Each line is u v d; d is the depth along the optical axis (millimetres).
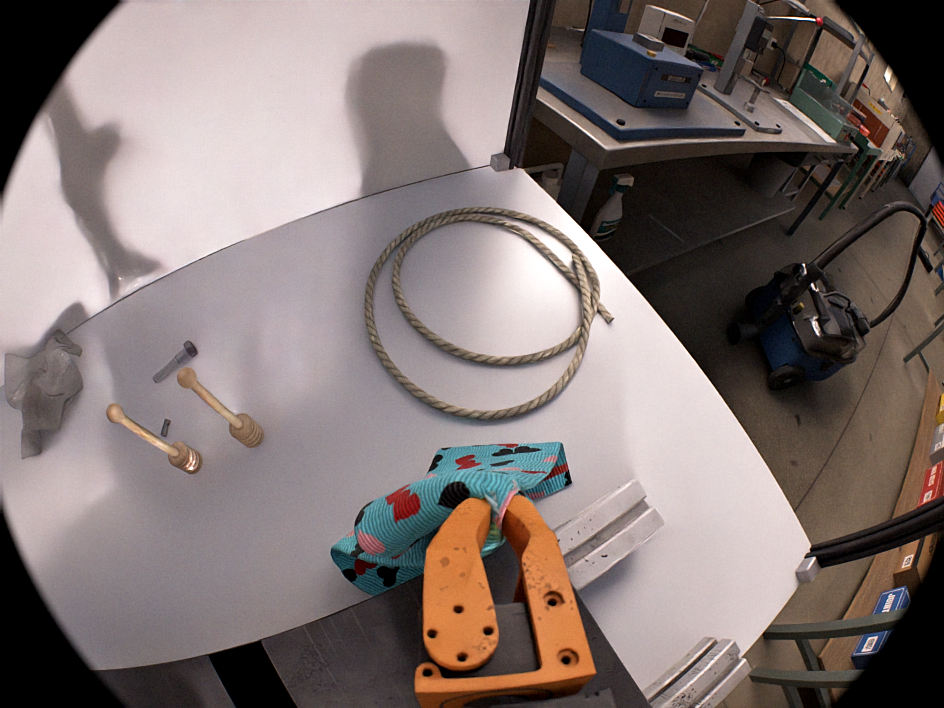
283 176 346
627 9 534
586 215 1378
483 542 118
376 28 264
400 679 167
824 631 567
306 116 306
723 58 1153
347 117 330
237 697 140
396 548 149
